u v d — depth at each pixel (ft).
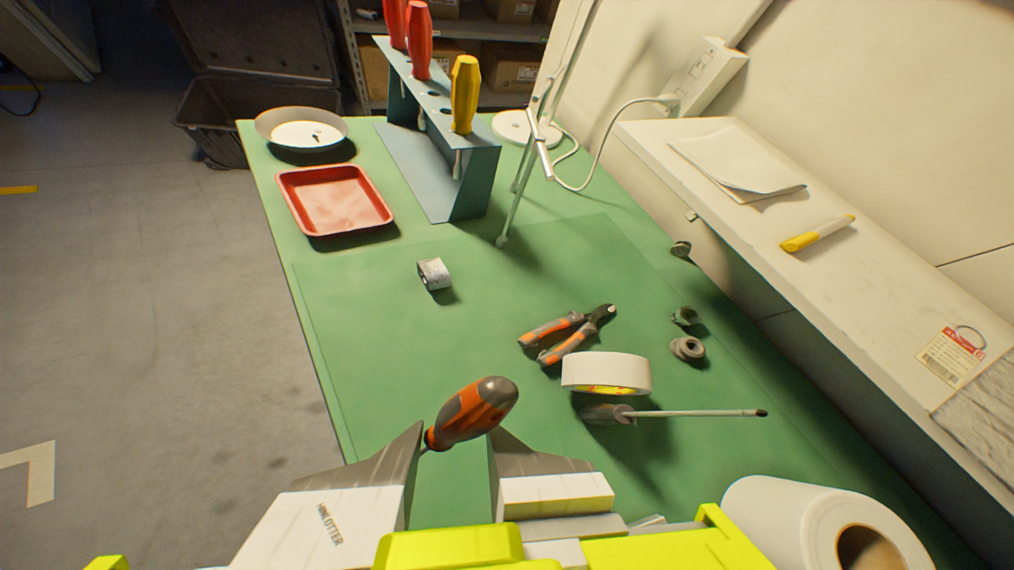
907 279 1.208
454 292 1.656
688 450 1.462
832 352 1.721
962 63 1.067
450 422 0.452
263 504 3.092
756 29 1.478
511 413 1.395
